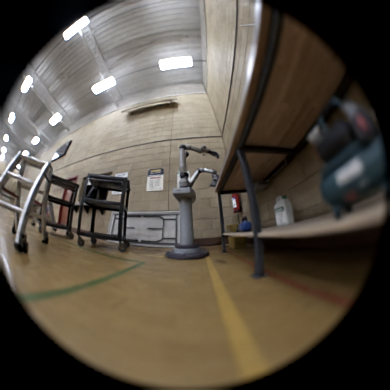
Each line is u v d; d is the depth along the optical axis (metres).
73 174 3.281
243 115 0.502
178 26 1.717
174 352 0.083
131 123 3.810
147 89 4.911
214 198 2.504
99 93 4.265
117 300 0.262
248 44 0.616
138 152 3.177
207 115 3.548
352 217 0.072
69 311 0.095
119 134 3.650
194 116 3.565
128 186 1.819
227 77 1.687
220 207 1.522
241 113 0.493
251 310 0.203
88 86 3.517
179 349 0.093
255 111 0.430
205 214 2.400
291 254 0.588
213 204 2.459
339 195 0.134
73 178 3.220
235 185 1.423
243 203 2.045
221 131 3.109
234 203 2.145
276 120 0.488
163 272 0.678
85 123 4.718
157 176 2.817
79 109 4.669
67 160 3.718
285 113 0.426
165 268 0.775
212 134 3.178
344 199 0.120
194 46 2.761
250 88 0.350
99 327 0.101
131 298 0.302
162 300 0.323
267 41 0.124
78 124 5.039
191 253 1.195
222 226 1.431
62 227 1.222
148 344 0.098
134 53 2.729
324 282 0.136
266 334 0.087
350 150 0.085
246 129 0.553
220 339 0.116
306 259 0.393
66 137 4.766
